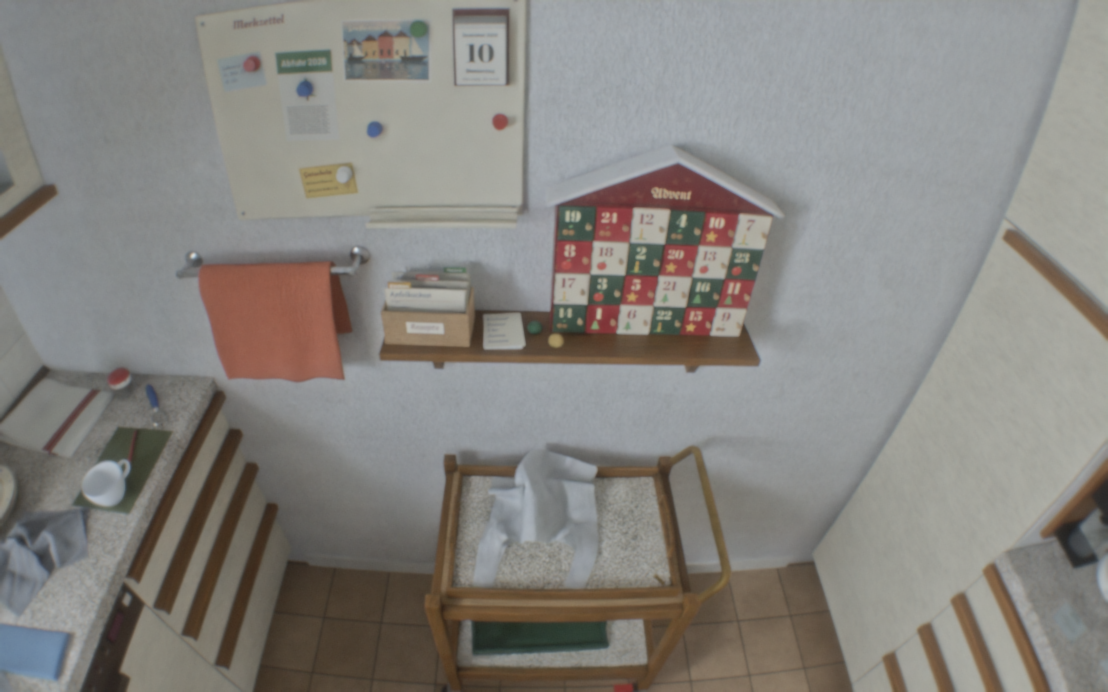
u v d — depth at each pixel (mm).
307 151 937
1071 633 748
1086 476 770
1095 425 731
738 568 1878
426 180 980
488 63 830
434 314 1034
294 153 938
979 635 950
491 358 1065
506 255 1094
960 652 1010
